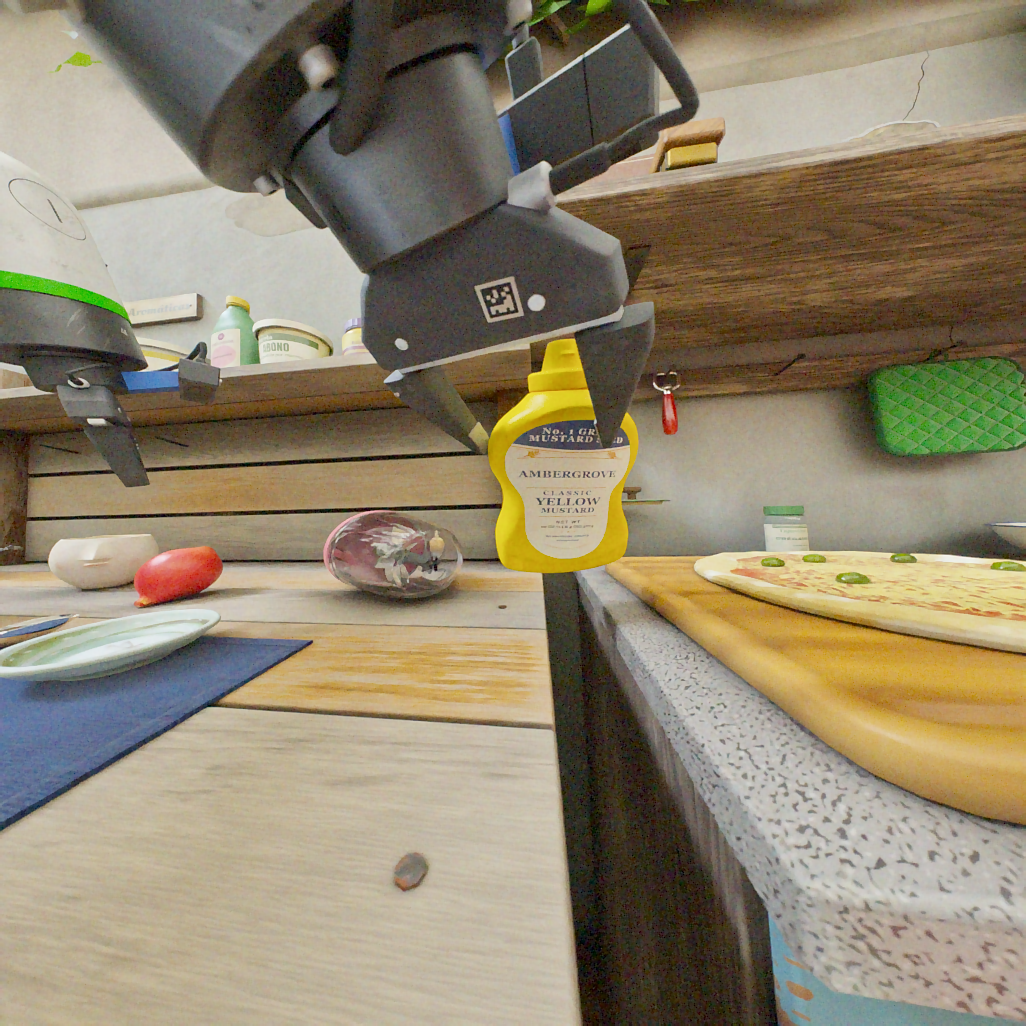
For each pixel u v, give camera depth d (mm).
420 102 69
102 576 413
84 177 768
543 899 75
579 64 104
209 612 241
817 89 553
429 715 145
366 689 166
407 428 596
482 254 96
